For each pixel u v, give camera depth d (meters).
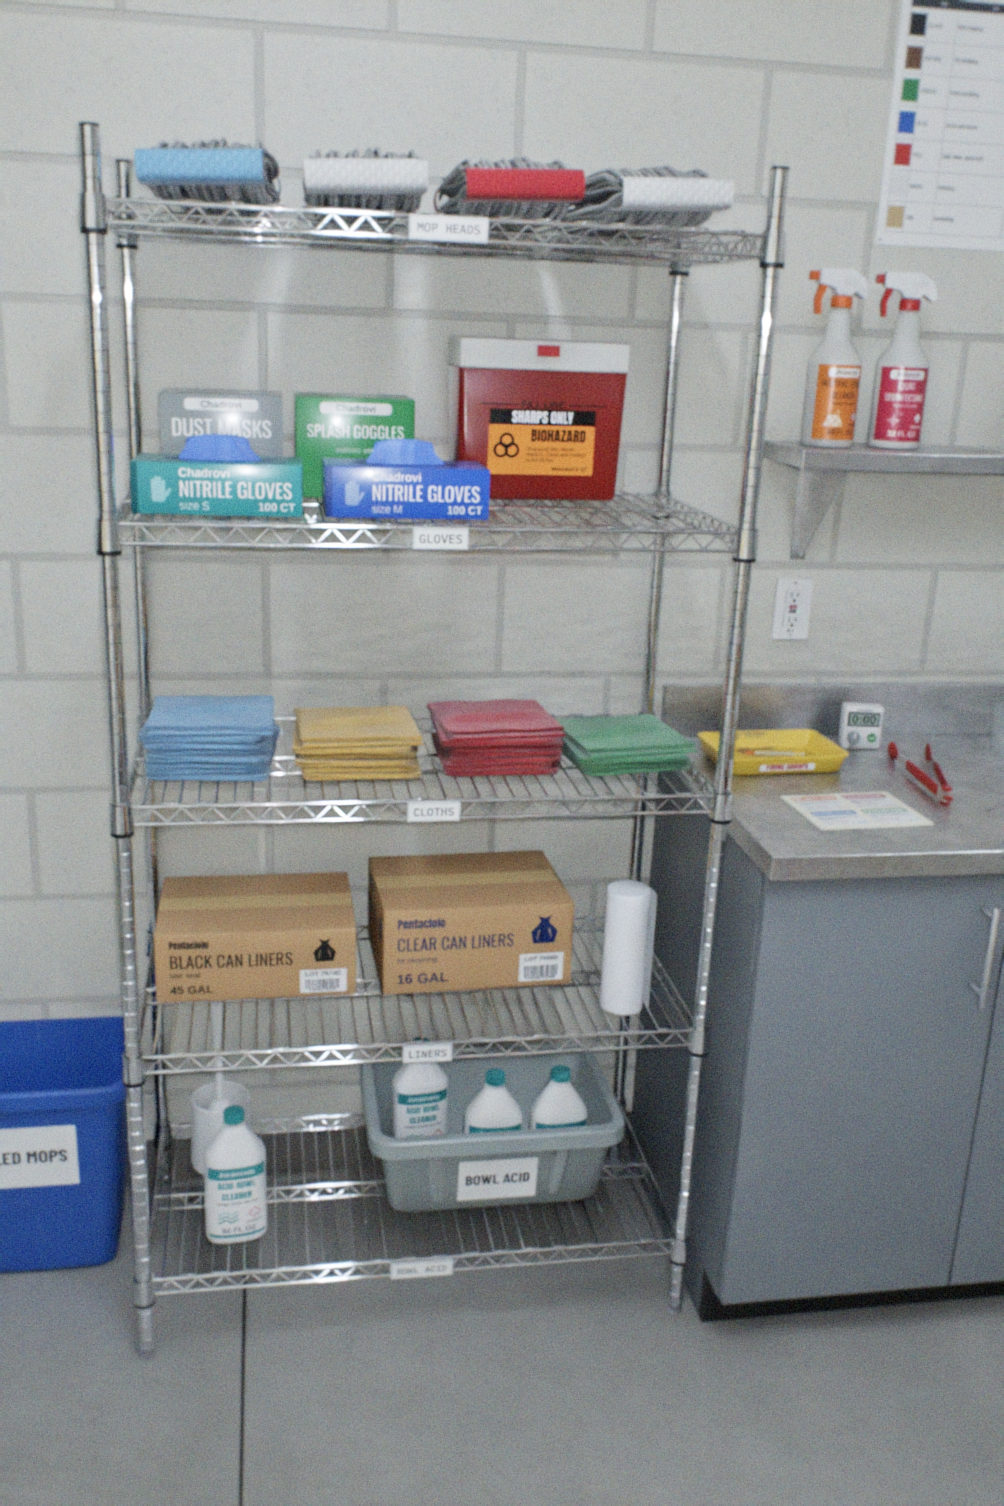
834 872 1.982
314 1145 2.657
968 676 2.591
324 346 2.214
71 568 2.253
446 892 2.287
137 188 2.098
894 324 2.361
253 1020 2.557
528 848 2.546
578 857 2.568
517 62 2.134
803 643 2.514
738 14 2.167
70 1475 1.970
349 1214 2.567
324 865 2.487
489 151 2.166
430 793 2.479
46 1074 2.482
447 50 2.112
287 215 2.145
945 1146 2.199
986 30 2.236
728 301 2.301
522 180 1.780
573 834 2.552
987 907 2.074
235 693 2.363
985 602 2.550
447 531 1.869
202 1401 2.113
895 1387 2.200
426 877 2.345
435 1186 2.307
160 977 2.177
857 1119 2.153
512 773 2.100
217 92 2.076
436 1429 2.079
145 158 1.707
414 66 2.111
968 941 2.087
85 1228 2.354
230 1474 1.983
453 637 2.398
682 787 2.392
